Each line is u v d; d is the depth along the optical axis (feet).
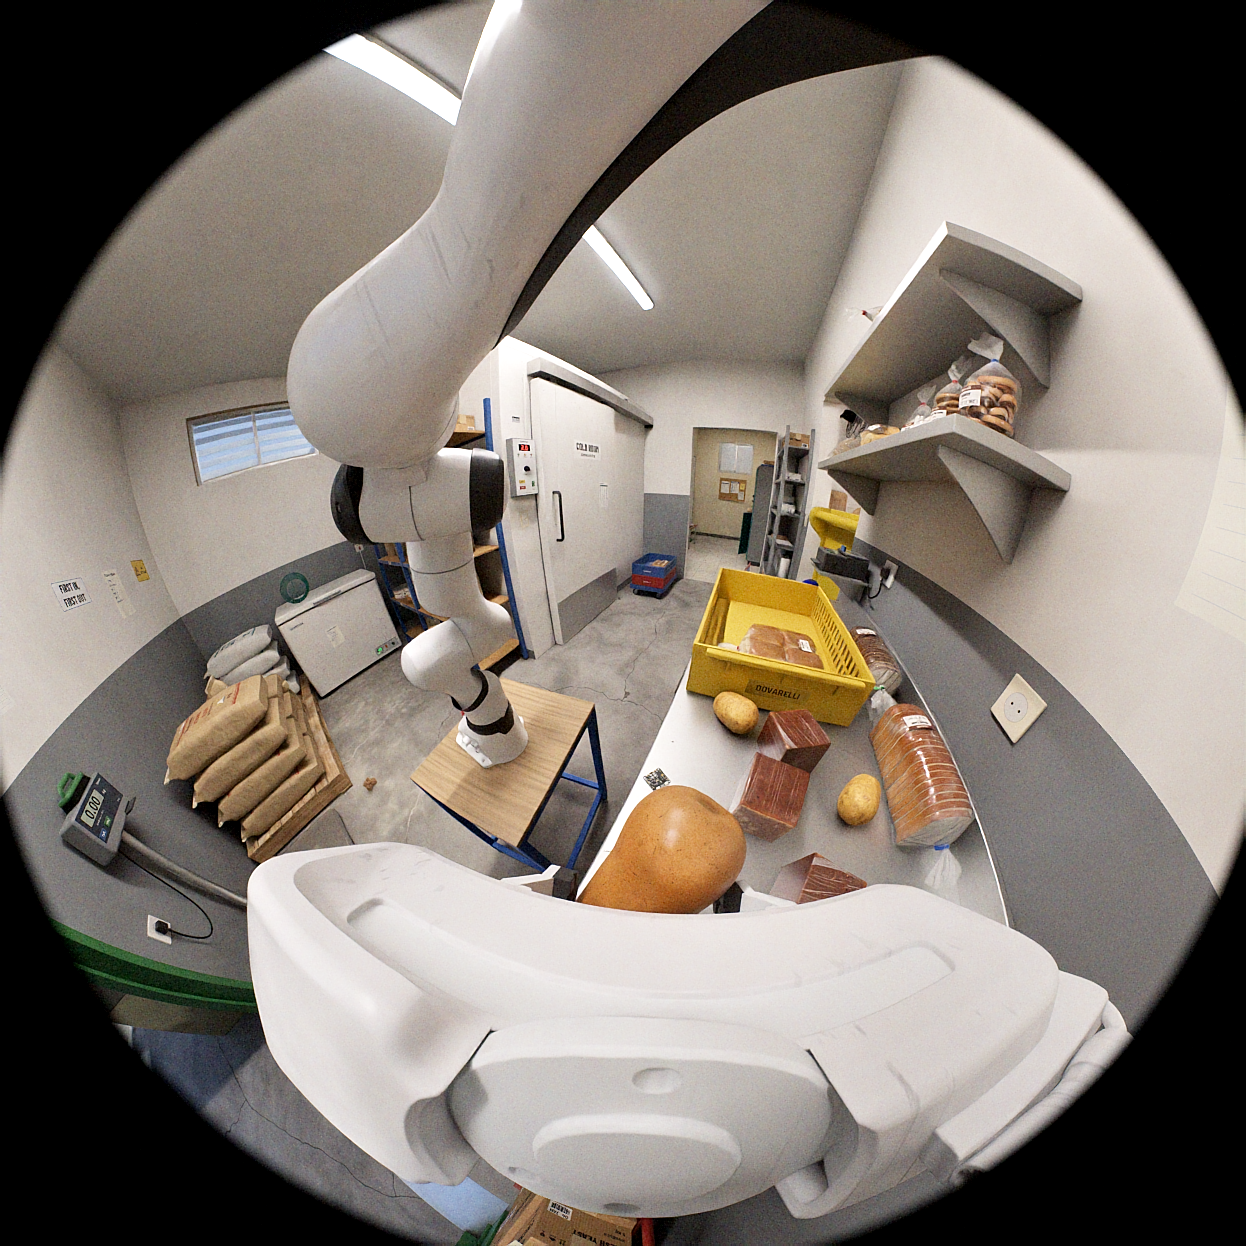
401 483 0.595
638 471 10.097
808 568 6.778
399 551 4.840
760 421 7.691
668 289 3.474
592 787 3.571
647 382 8.487
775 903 0.206
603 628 8.399
